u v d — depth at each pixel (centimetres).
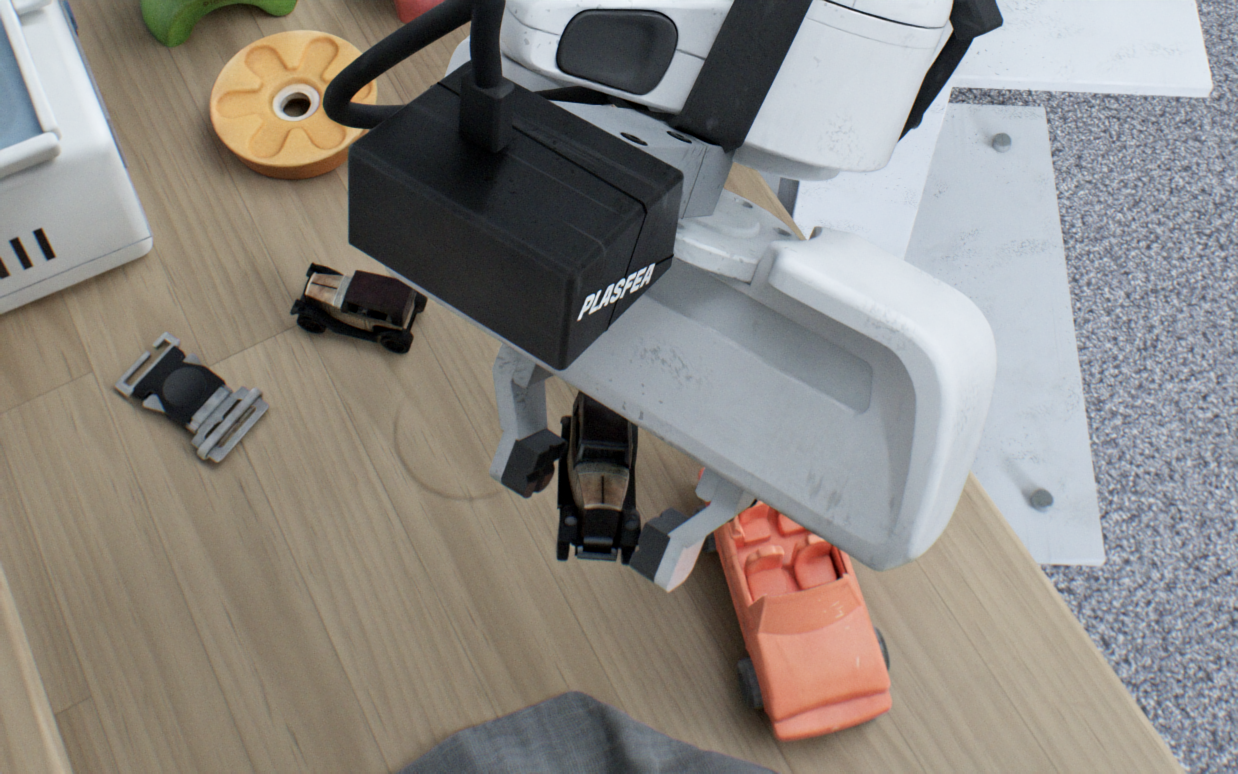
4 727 50.4
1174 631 144.5
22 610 69.0
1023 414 154.9
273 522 71.5
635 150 40.6
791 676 65.3
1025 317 160.9
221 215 80.5
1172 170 173.0
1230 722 140.0
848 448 48.7
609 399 52.2
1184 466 153.6
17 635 52.1
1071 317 161.1
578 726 66.6
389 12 88.2
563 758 65.9
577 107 44.0
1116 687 68.4
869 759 66.4
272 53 84.1
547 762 65.8
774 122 47.4
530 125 41.0
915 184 135.3
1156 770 66.5
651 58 46.8
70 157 70.9
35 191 71.1
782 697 64.9
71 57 73.9
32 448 73.2
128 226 75.9
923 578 70.8
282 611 69.3
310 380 75.5
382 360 76.2
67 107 72.2
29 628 68.6
